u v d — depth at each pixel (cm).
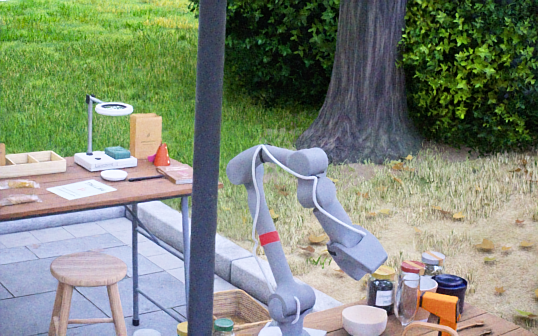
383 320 243.7
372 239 230.5
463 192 541.8
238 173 244.4
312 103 721.4
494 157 596.7
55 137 671.2
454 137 644.2
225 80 748.2
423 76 595.5
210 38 115.5
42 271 467.5
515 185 548.1
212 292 122.1
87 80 824.2
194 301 121.5
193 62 876.1
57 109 741.2
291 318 236.3
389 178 572.1
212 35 115.5
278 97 726.8
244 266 460.7
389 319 258.9
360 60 608.2
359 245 229.4
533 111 592.3
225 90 777.6
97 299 439.8
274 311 235.2
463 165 580.0
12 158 370.9
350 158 605.0
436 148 618.4
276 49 724.2
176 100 754.3
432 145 630.0
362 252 228.2
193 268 120.9
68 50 928.4
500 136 593.2
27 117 721.7
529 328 388.9
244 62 736.6
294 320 237.0
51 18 1110.8
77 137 673.9
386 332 250.7
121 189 351.8
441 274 267.0
